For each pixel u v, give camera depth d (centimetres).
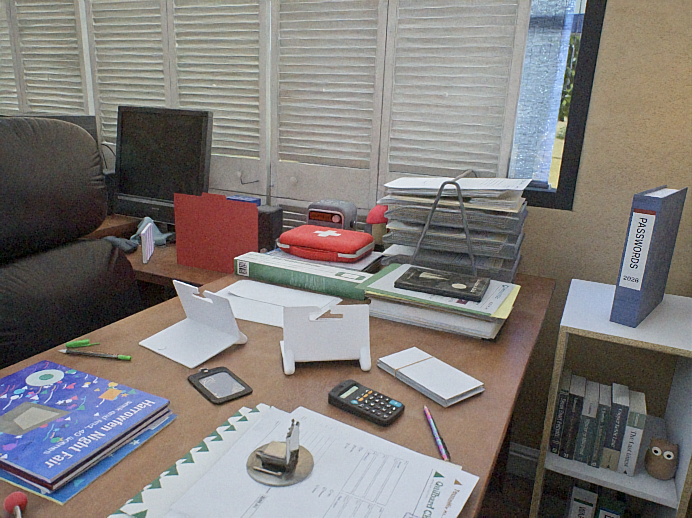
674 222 128.4
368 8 165.8
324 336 95.5
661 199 112.5
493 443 76.9
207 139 182.4
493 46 151.7
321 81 178.5
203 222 163.2
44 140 123.7
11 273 115.3
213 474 65.7
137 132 195.4
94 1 212.3
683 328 121.8
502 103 155.1
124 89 216.6
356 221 171.7
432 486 65.3
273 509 60.5
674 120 142.0
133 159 197.4
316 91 178.6
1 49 241.2
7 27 235.3
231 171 201.0
